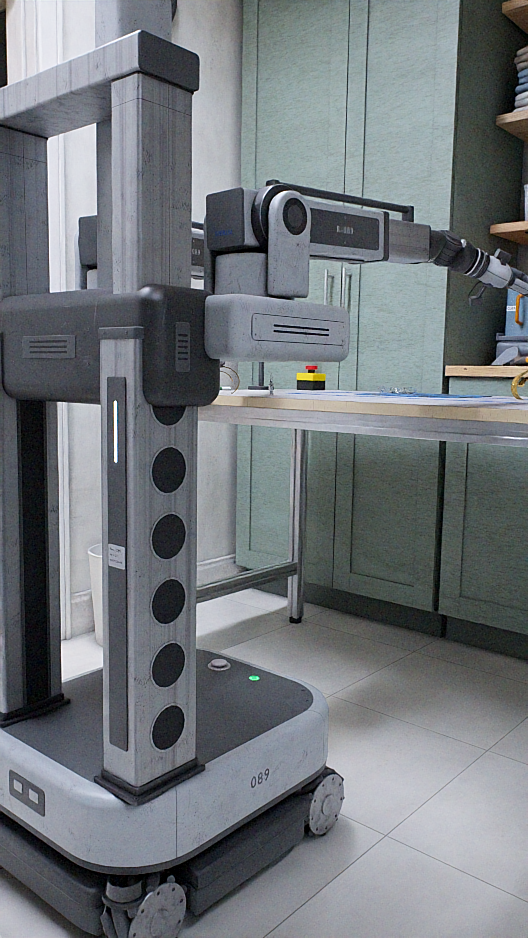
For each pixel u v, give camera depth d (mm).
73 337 1124
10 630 1321
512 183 2659
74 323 1122
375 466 2609
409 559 2552
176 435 1094
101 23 1200
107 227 1232
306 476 2643
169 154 1048
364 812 1543
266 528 2954
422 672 2269
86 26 2358
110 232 1228
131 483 1052
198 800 1160
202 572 2951
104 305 1074
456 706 2042
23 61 2261
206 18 2723
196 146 2744
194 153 2740
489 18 2420
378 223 1391
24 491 1315
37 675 1371
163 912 1138
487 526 2362
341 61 2555
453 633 2536
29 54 2253
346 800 1586
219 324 1068
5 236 1256
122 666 1095
